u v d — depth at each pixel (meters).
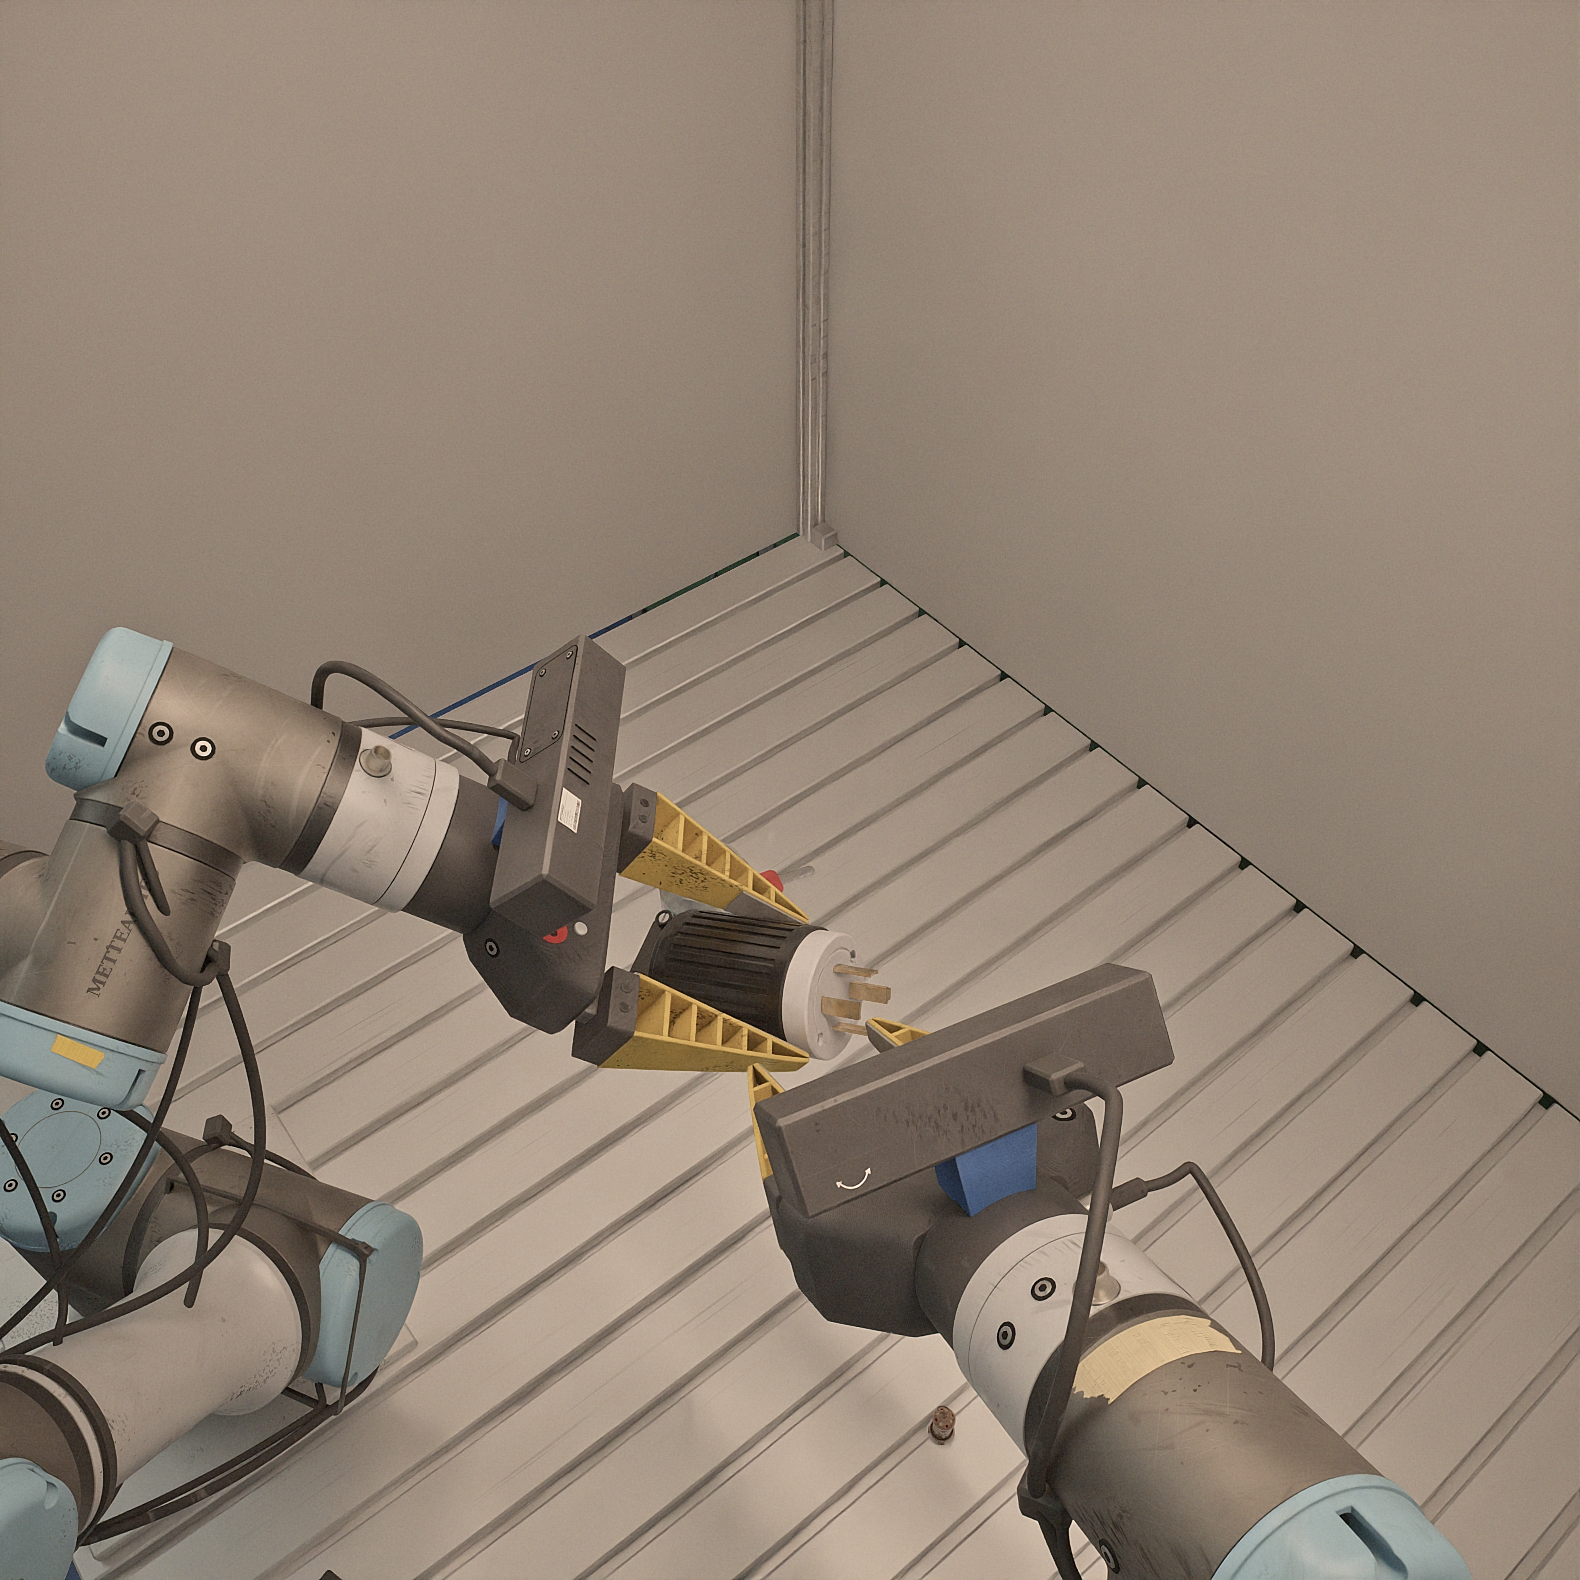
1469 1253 0.880
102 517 0.914
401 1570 0.764
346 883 0.536
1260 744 1.024
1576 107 0.645
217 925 0.515
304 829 0.518
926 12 0.944
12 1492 0.466
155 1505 0.585
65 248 0.801
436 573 1.121
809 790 1.156
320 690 0.540
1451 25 0.673
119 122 0.779
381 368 0.981
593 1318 0.860
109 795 0.490
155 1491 0.783
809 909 1.068
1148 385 0.947
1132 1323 0.361
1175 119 0.828
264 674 1.072
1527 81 0.658
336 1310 0.663
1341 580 0.894
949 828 1.120
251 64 0.806
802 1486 0.794
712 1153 0.935
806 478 1.310
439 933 1.056
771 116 1.061
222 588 1.004
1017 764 1.166
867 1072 0.410
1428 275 0.747
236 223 0.856
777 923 0.645
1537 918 0.893
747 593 1.313
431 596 1.132
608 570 1.241
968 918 1.061
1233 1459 0.315
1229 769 1.063
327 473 1.003
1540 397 0.729
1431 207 0.727
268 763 0.509
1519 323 0.719
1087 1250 0.346
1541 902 0.884
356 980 1.028
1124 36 0.828
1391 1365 0.834
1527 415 0.740
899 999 1.014
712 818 1.129
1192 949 1.040
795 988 0.611
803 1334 0.852
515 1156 0.933
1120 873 1.104
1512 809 0.869
